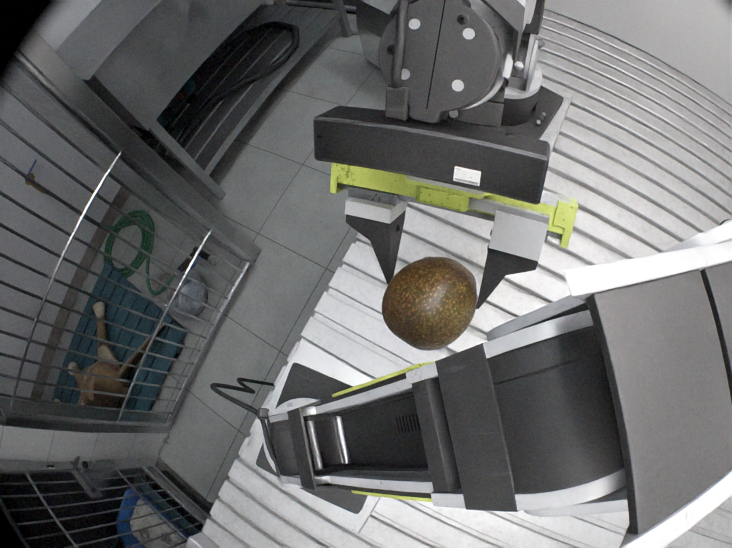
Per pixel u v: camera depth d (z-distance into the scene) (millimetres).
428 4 163
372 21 1306
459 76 177
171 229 1586
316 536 451
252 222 1527
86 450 920
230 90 1476
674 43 515
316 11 1598
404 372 198
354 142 202
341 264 1428
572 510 105
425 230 539
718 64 477
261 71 1470
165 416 1367
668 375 66
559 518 418
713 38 436
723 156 508
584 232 511
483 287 309
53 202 1264
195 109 1517
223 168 1628
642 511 58
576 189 527
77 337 1475
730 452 62
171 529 999
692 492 59
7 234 1066
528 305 495
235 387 449
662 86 559
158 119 1376
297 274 1441
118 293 1492
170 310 1413
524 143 184
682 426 63
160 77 973
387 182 298
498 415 125
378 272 532
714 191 495
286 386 475
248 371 1371
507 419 122
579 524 411
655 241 491
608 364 67
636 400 64
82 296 1586
